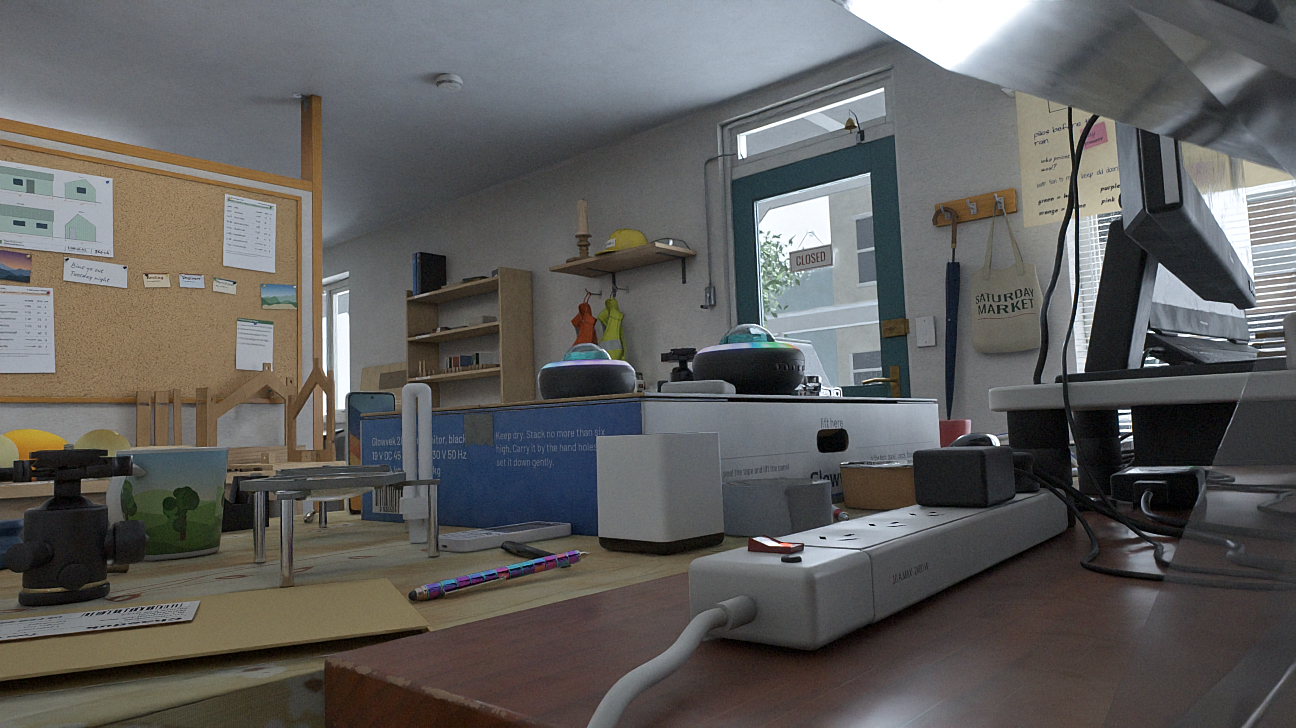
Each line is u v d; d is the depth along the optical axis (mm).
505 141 4399
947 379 3169
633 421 776
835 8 3122
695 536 673
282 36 3184
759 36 3323
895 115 3455
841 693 275
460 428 937
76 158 3005
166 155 3244
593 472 805
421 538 797
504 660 330
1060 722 242
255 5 2953
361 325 6196
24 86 3536
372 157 4572
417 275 5301
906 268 3357
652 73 3630
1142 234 597
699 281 4066
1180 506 791
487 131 4246
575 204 4680
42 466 538
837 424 1066
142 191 3163
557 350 4737
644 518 662
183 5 2936
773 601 326
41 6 2909
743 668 307
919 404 1285
